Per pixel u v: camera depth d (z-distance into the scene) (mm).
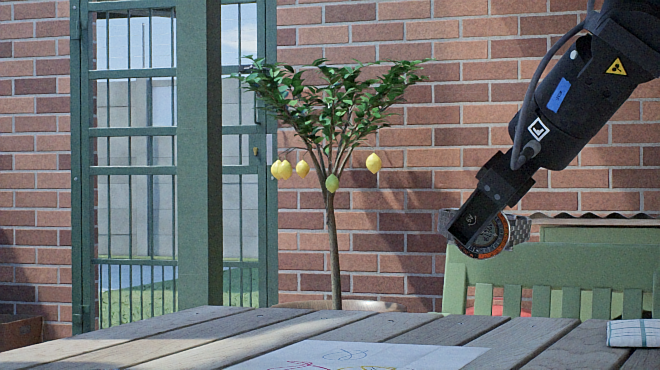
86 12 5505
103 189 14255
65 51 5544
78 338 1402
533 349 1294
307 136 4631
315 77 5131
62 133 5555
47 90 5579
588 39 940
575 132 937
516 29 4837
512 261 2244
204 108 2718
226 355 1265
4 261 5669
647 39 871
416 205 4986
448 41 4932
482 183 933
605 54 886
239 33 5264
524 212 4834
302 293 5161
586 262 2183
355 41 5068
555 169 965
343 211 5094
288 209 5179
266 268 5217
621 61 885
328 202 4726
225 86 13703
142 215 14032
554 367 1176
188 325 1522
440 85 4946
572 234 3770
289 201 5177
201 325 1514
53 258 5578
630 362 1203
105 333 1444
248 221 13622
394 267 5021
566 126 934
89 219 5512
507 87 4852
